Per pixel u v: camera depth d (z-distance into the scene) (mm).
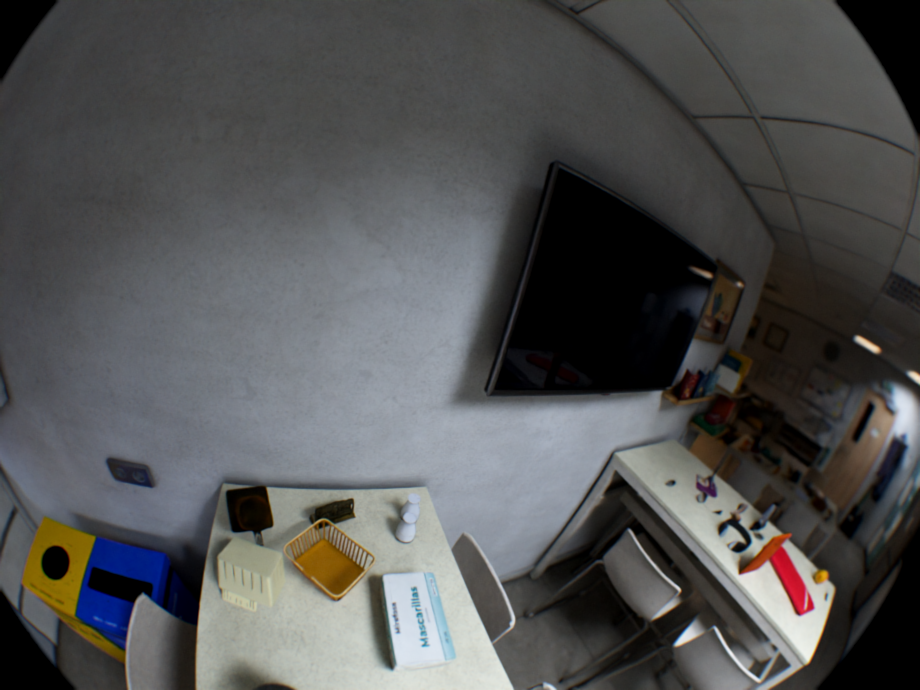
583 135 677
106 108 289
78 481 514
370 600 541
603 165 730
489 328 809
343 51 444
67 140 263
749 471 1937
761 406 3435
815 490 1574
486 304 778
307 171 526
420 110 545
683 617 1270
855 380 2099
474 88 555
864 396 1896
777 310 3583
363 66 470
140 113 337
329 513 719
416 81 516
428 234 660
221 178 468
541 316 715
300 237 572
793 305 2883
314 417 738
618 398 1168
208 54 346
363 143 539
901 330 690
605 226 680
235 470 715
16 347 324
